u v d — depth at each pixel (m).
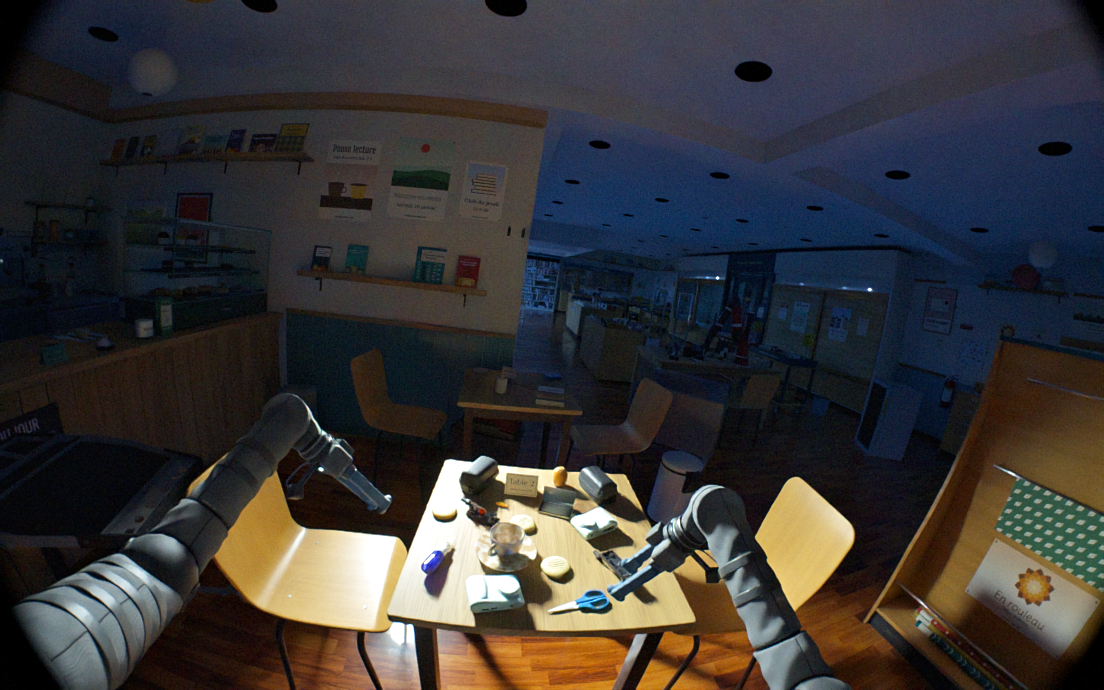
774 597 0.371
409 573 0.652
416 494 1.970
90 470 0.540
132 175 1.832
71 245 1.573
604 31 1.589
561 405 1.858
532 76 2.173
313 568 0.836
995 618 0.674
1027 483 0.699
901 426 2.995
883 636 1.019
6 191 0.901
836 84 1.506
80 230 1.603
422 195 2.313
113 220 1.853
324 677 0.774
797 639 0.316
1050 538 0.552
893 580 1.078
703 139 2.450
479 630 0.555
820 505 0.962
